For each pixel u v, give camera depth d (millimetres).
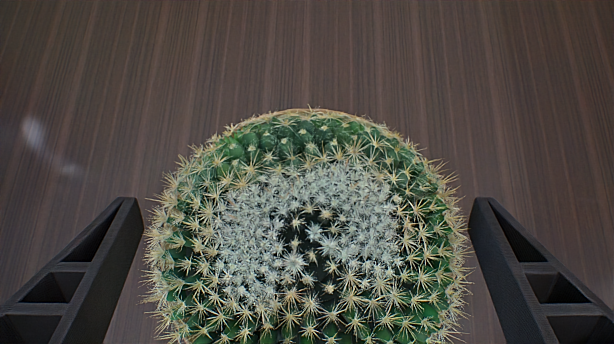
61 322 78
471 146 386
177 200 112
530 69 417
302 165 103
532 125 395
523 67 417
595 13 444
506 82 411
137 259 343
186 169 113
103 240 95
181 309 103
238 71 407
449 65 416
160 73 404
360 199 99
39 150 374
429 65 415
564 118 398
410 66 414
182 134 383
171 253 106
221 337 100
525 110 400
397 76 410
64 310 81
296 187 97
